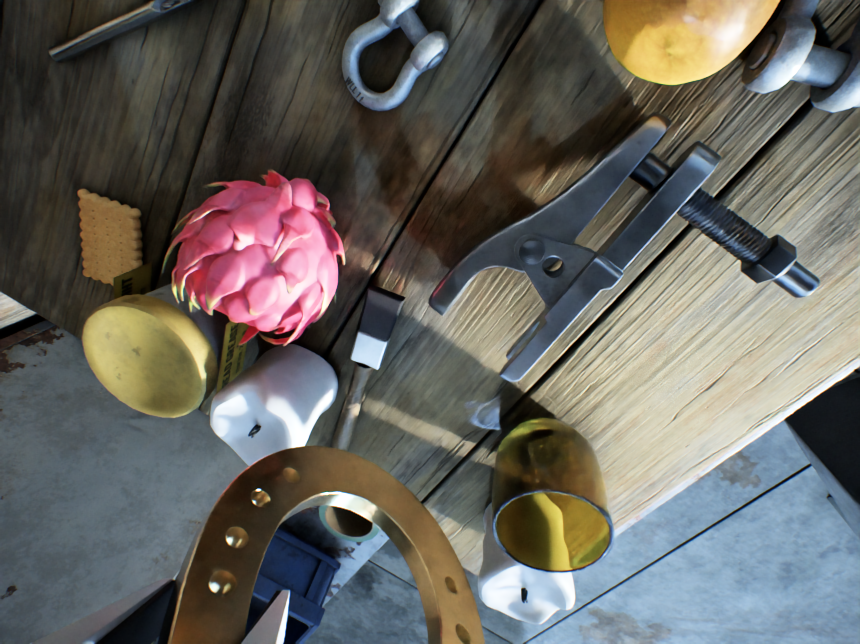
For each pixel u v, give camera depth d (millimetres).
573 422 342
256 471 181
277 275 240
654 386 317
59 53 281
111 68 289
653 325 298
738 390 307
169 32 273
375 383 360
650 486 356
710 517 1475
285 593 136
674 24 177
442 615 185
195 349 291
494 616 1910
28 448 403
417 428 373
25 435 409
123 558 380
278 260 238
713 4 169
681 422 326
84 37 274
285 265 238
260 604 889
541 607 341
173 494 440
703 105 240
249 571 145
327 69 266
